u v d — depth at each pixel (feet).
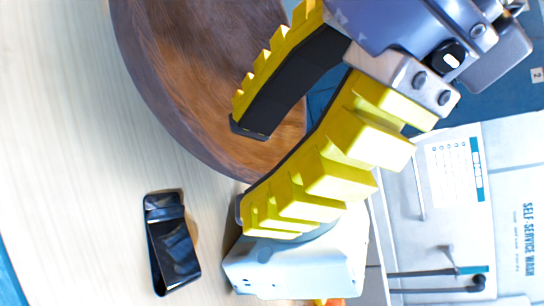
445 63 0.224
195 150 0.543
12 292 0.449
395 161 0.266
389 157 0.260
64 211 0.491
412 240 6.999
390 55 0.218
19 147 0.439
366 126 0.231
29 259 0.422
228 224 0.931
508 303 6.184
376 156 0.253
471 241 6.458
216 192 0.905
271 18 1.090
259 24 1.082
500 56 0.285
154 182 0.694
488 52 0.279
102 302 0.518
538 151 5.679
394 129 0.279
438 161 6.439
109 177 0.588
